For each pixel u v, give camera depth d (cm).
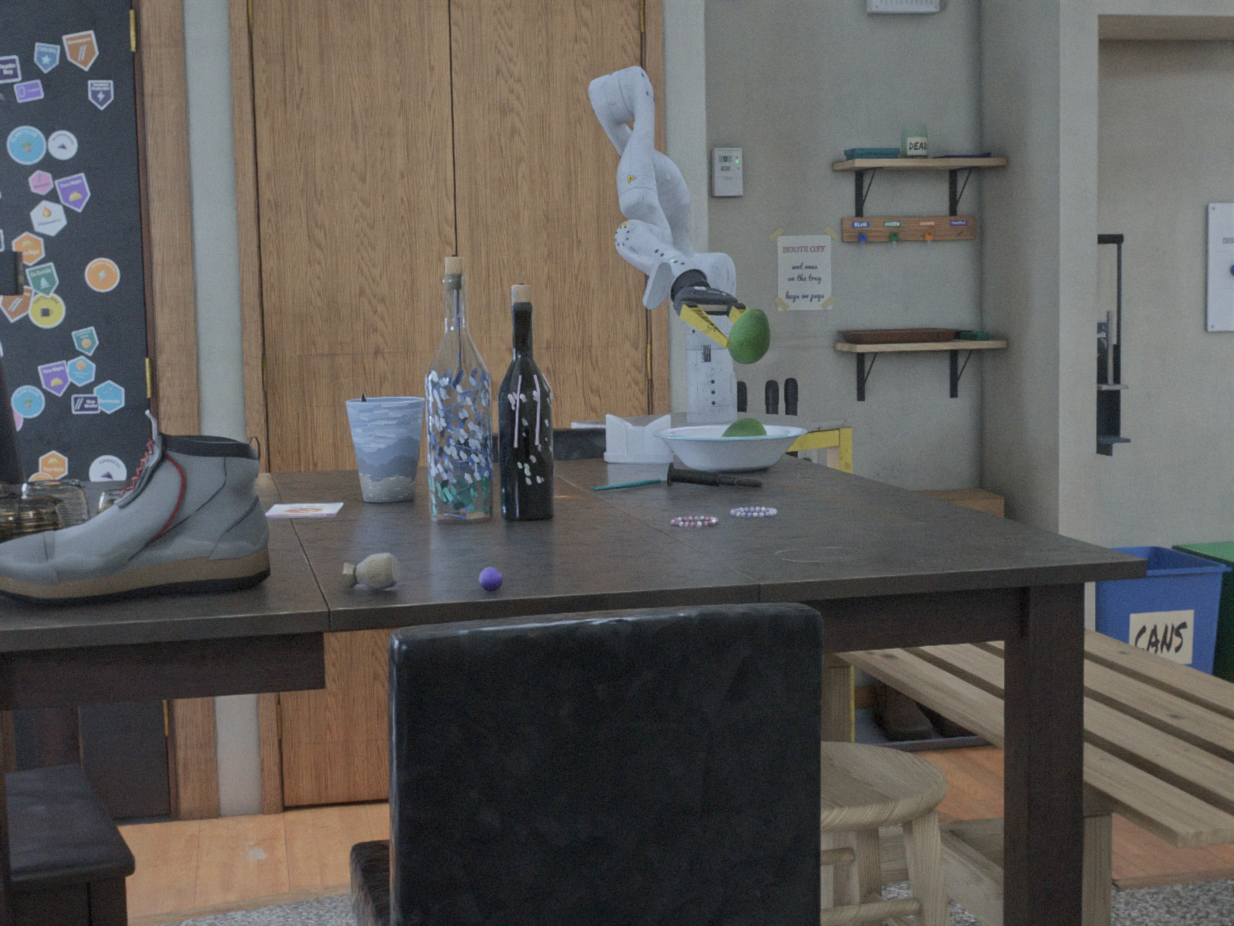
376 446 271.8
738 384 467.5
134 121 409.1
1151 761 230.3
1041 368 469.1
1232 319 520.1
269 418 421.5
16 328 408.5
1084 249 456.9
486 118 424.4
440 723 152.3
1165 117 511.2
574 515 255.0
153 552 196.3
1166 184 513.3
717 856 159.4
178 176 410.6
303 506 269.9
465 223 426.0
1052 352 462.3
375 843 200.3
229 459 197.6
